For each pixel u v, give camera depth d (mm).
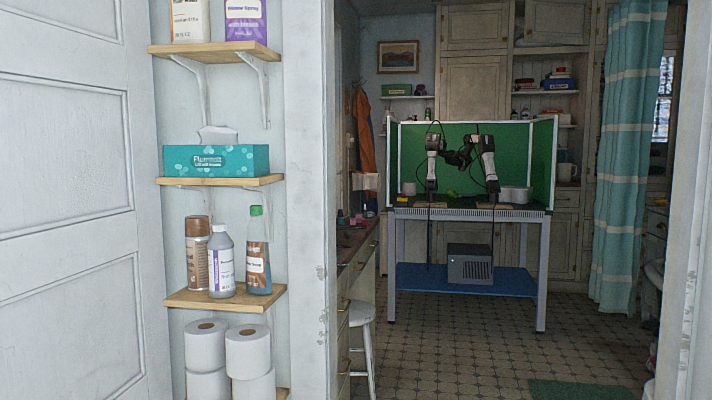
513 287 3133
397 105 4280
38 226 836
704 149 1010
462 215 2891
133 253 1097
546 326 3061
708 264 1020
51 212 873
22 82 807
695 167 1026
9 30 768
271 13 1146
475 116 3690
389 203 3004
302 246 1191
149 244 1150
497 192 2965
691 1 1057
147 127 1133
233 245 1133
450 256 3211
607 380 2373
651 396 1438
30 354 834
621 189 2305
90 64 946
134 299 1117
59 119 886
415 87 4229
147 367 1152
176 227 1274
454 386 2322
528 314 3272
